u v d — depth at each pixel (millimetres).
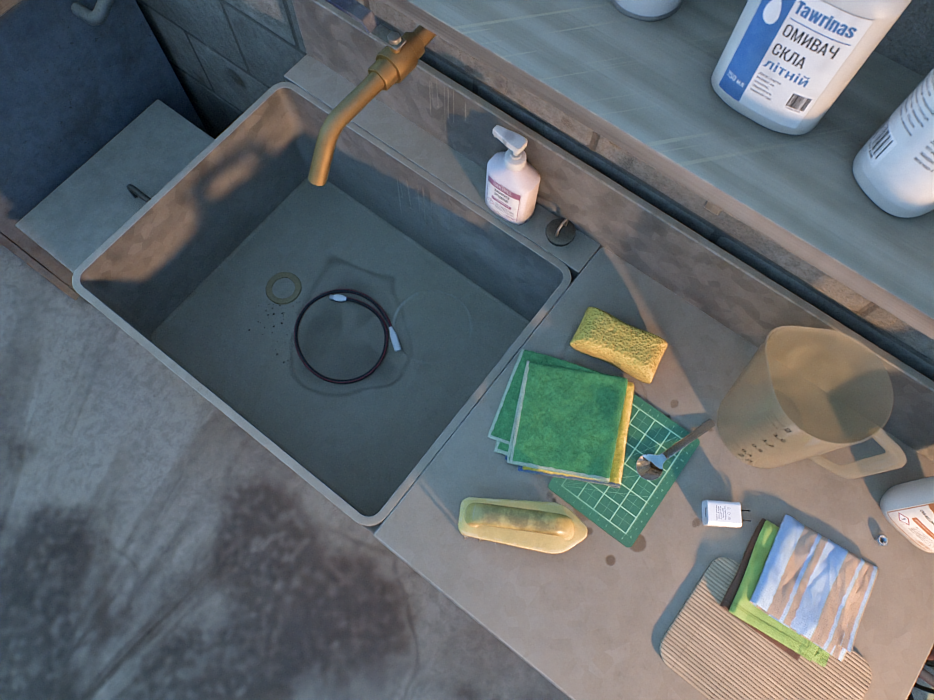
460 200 1051
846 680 821
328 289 1271
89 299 992
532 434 910
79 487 1750
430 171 1069
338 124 767
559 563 870
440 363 1223
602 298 996
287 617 1647
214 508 1734
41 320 1906
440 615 1650
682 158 534
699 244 871
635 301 995
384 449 1169
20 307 1920
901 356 845
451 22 579
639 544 878
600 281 1005
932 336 502
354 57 1056
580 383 934
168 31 1562
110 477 1759
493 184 972
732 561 867
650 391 948
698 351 969
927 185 475
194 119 1836
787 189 524
